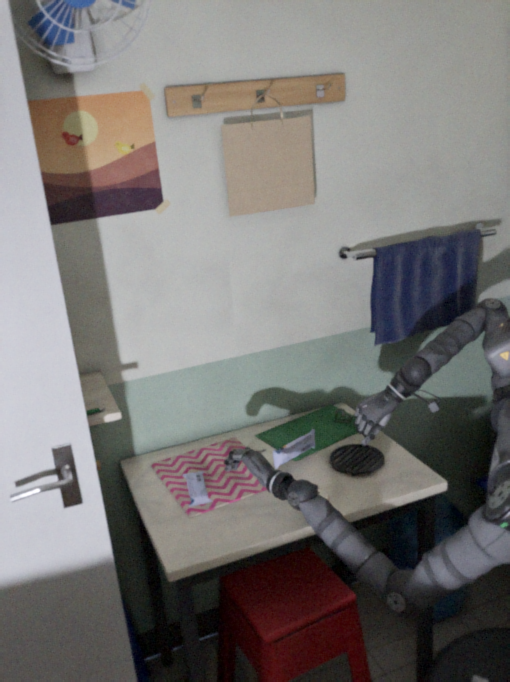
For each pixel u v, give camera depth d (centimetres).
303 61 178.6
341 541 142.6
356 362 214.9
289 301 198.9
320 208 193.6
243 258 189.1
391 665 207.9
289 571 187.0
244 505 165.9
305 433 197.8
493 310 178.1
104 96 162.2
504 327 133.6
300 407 211.9
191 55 167.2
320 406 214.7
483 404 242.2
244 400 203.2
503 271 227.0
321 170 190.1
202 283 186.6
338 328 208.4
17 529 138.6
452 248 204.4
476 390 238.8
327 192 192.9
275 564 190.3
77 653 153.4
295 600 176.0
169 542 154.3
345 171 193.1
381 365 219.2
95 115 162.7
